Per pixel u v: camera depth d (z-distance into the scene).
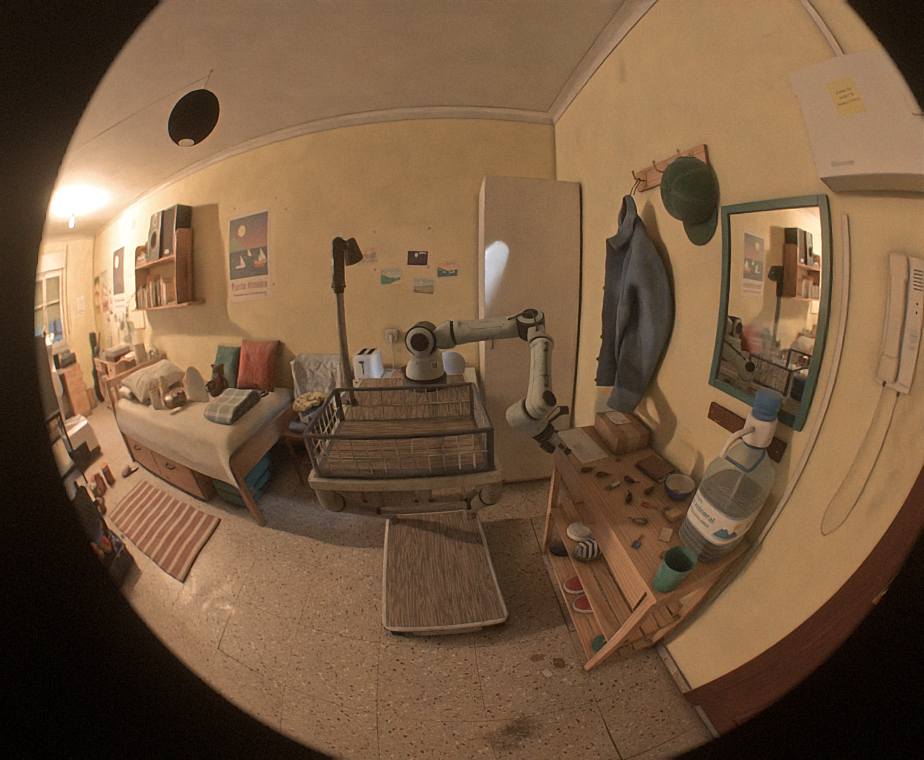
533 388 0.802
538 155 1.880
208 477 1.088
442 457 0.650
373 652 0.537
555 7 0.720
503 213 1.481
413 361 1.047
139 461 0.805
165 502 0.711
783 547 0.298
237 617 0.369
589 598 0.653
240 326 1.732
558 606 0.872
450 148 1.784
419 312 1.954
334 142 1.632
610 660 0.501
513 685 0.458
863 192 0.184
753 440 0.399
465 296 1.983
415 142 1.737
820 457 0.295
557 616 0.815
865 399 0.210
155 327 1.497
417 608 0.751
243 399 1.322
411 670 0.490
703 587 0.456
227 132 1.163
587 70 1.169
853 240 0.238
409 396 1.015
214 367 1.416
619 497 0.702
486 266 1.518
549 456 1.787
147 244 1.169
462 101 1.607
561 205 1.518
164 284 1.310
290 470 1.646
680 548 0.401
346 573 0.946
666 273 0.890
